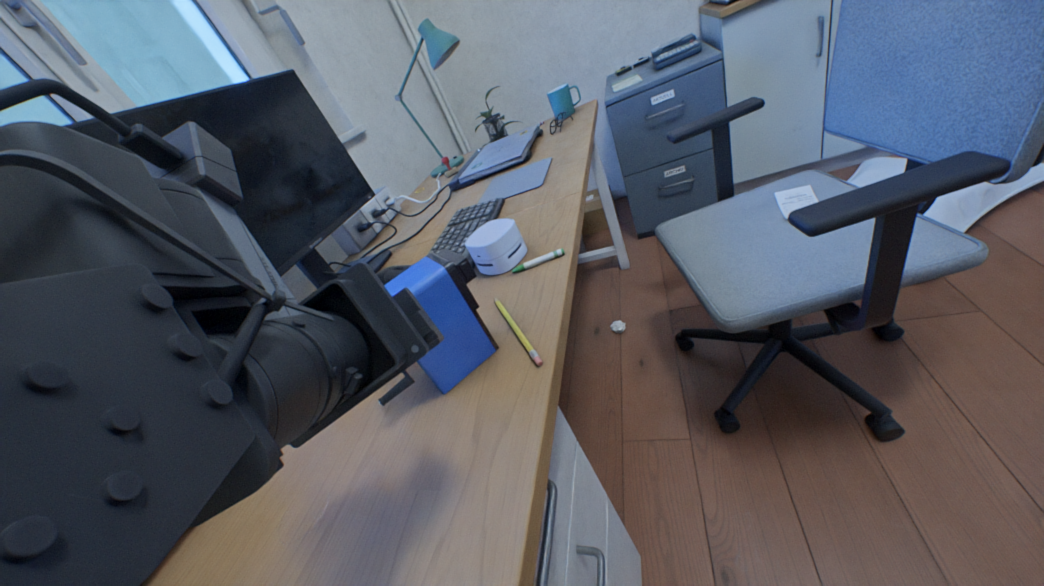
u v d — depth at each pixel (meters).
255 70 1.200
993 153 0.551
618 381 1.254
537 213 0.737
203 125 0.644
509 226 0.584
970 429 0.782
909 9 0.622
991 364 0.855
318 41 1.333
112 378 0.076
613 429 1.124
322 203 0.844
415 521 0.316
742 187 1.778
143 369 0.084
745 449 0.931
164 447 0.079
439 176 1.451
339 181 0.901
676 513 0.886
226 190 0.182
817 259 0.699
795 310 0.668
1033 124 0.503
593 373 1.326
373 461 0.393
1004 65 0.510
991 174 0.447
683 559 0.814
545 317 0.462
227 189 0.182
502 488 0.306
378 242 1.068
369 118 1.509
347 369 0.187
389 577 0.288
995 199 1.122
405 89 1.784
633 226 1.999
